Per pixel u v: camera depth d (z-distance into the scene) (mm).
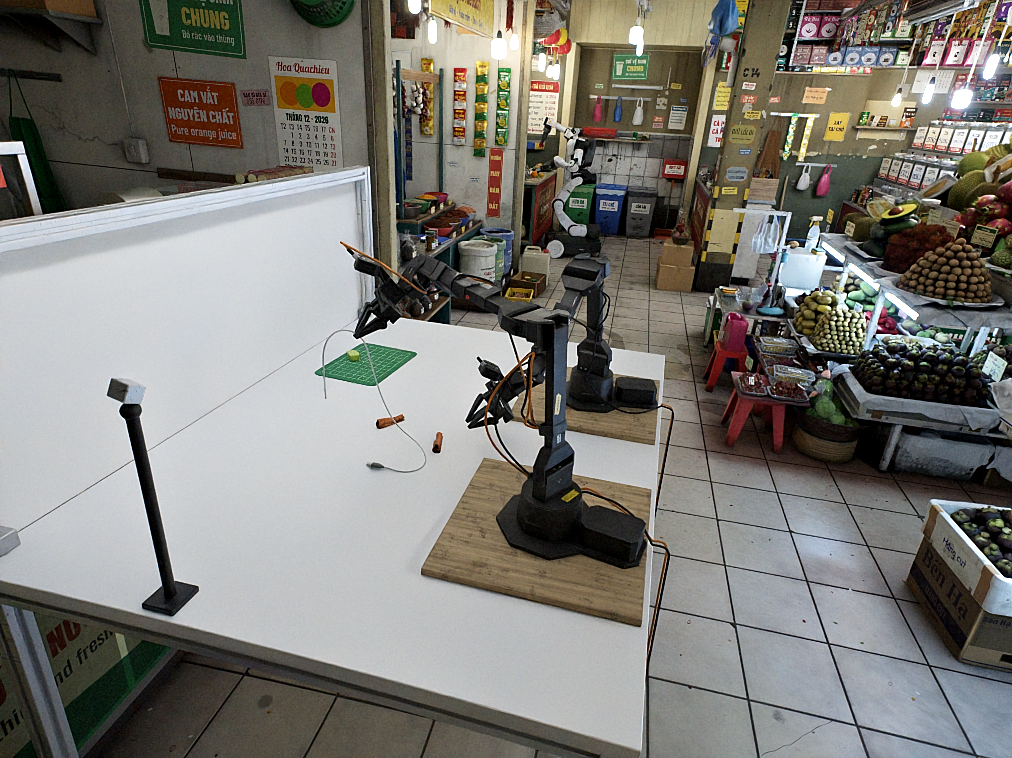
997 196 3356
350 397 1773
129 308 1352
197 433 1548
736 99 5361
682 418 3545
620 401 1784
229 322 1671
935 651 2104
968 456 3006
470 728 942
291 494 1337
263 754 1652
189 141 2776
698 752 1721
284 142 2686
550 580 1116
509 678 944
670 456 3149
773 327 4168
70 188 3005
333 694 1818
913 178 6219
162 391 1479
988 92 6890
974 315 2803
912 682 1983
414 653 976
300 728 1719
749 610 2211
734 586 2316
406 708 963
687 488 2892
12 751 1340
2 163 3028
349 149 2640
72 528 1207
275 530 1227
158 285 1419
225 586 1086
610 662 982
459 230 5389
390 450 1521
